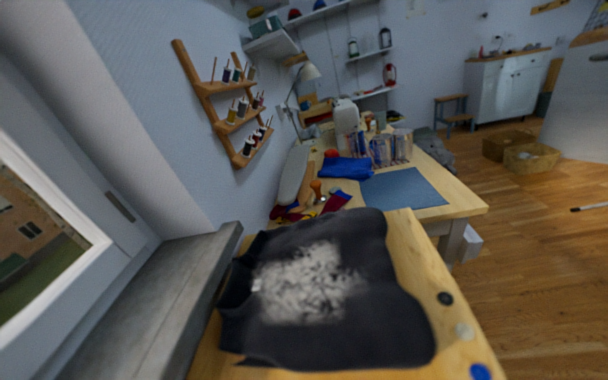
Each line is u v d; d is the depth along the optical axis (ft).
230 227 1.353
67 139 0.960
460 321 0.697
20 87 0.765
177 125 1.170
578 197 3.373
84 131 0.962
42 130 0.801
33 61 0.735
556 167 4.246
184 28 1.345
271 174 2.705
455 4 5.595
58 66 0.749
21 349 0.617
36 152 0.772
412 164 2.235
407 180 2.004
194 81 1.339
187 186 1.175
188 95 1.310
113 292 1.076
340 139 3.774
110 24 0.780
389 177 2.156
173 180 1.126
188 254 1.238
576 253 2.627
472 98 6.774
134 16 0.915
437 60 6.766
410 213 1.267
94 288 0.932
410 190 1.857
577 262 2.526
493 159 5.256
